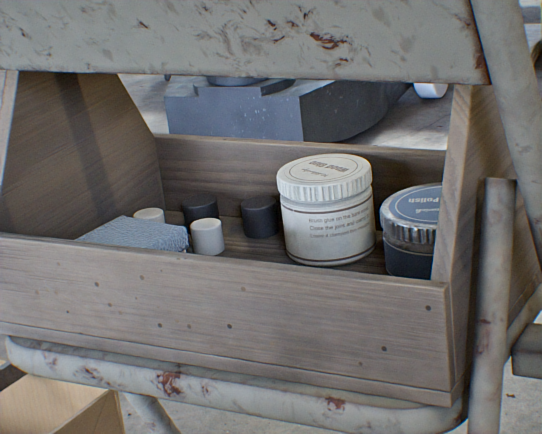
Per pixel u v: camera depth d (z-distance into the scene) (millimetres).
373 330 695
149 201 987
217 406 761
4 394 1256
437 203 827
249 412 750
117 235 872
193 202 950
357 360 709
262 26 650
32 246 800
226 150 958
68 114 887
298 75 671
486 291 681
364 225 864
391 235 813
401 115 2735
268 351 738
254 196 962
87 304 796
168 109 2470
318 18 629
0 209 830
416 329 681
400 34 617
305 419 729
